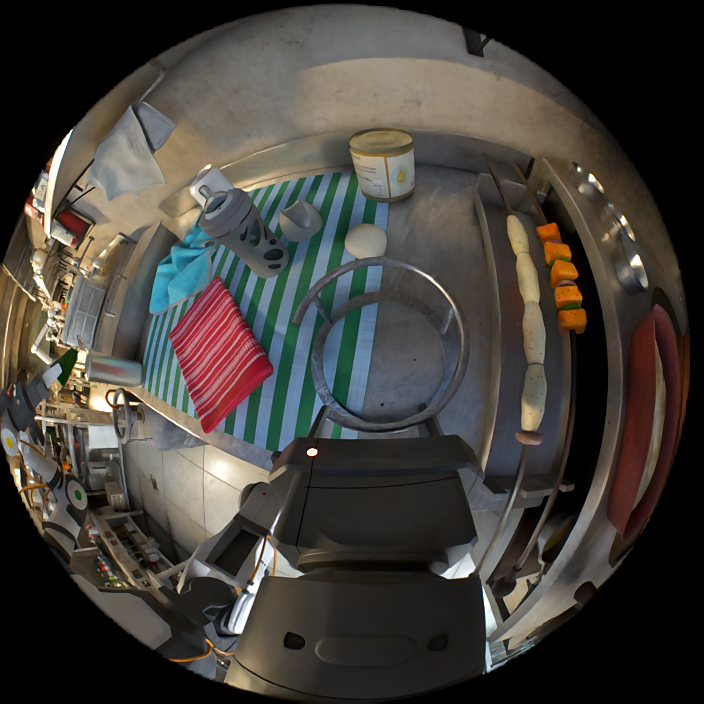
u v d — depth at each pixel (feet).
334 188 1.140
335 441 0.369
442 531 0.187
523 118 0.341
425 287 0.886
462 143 0.755
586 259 0.785
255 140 0.984
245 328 1.011
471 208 0.900
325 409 0.564
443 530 0.188
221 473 3.889
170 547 3.909
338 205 1.095
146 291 1.399
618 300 0.327
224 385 0.992
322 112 0.771
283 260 1.032
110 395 6.100
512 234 0.625
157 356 1.264
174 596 0.410
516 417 0.674
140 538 3.091
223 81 0.376
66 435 2.320
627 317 0.299
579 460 0.658
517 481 0.477
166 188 1.300
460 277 0.854
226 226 0.666
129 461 5.009
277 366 0.979
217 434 1.003
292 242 1.111
